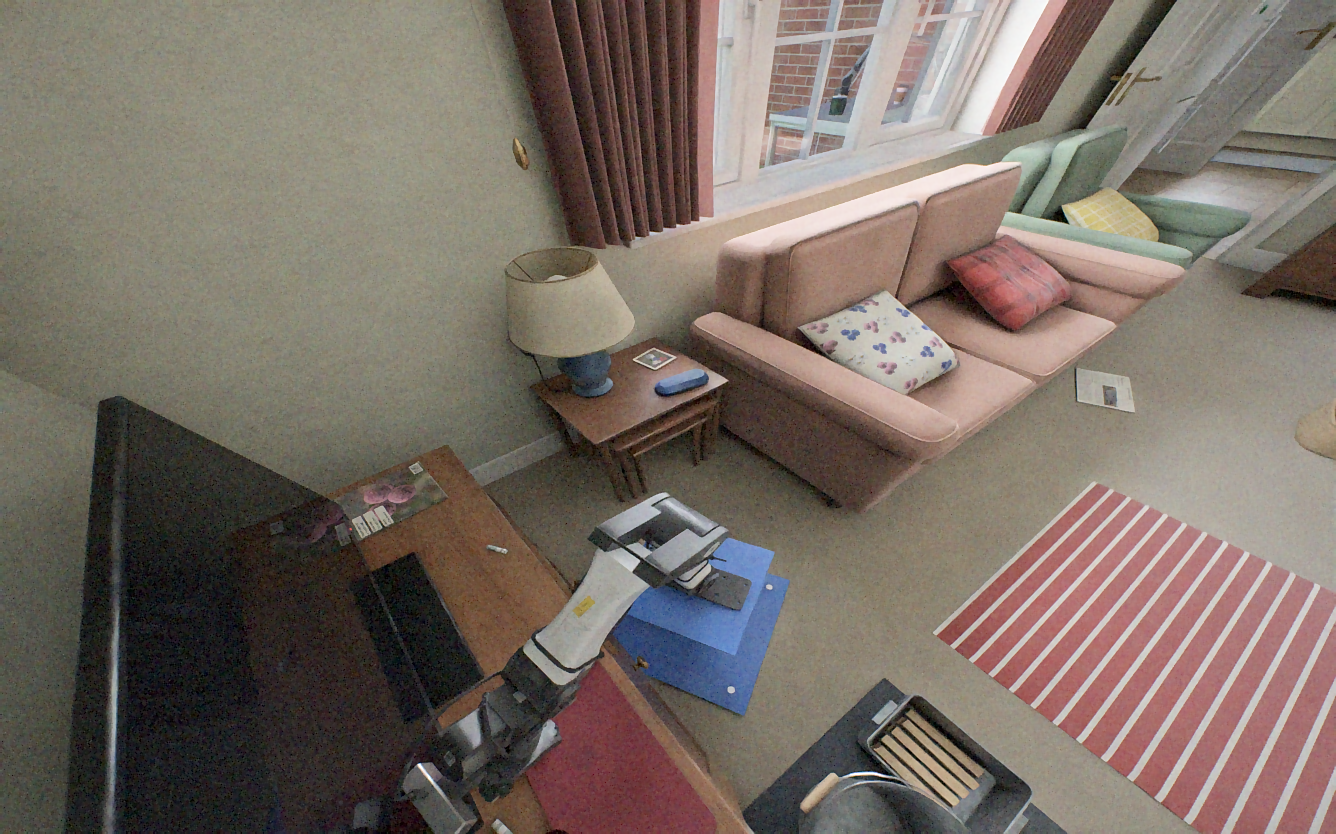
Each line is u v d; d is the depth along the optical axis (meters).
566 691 0.438
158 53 0.543
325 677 0.483
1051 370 1.305
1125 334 2.051
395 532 0.898
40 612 0.477
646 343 1.385
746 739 1.001
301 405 0.984
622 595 0.396
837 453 1.149
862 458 1.085
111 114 0.557
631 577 0.390
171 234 0.667
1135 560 1.257
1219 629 1.116
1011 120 1.593
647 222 1.033
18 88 0.508
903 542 1.337
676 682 1.081
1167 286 1.346
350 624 0.600
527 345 0.937
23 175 0.554
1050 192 1.637
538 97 0.771
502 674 0.476
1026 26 1.473
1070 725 0.988
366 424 1.119
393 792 0.443
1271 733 0.961
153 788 0.278
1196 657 1.074
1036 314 1.393
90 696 0.297
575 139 0.810
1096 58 1.779
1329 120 3.627
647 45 0.775
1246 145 4.034
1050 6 1.297
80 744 0.277
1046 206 1.677
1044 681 1.052
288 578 0.558
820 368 1.069
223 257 0.721
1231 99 3.208
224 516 0.541
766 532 1.384
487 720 0.419
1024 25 1.475
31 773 0.381
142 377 0.780
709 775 0.655
